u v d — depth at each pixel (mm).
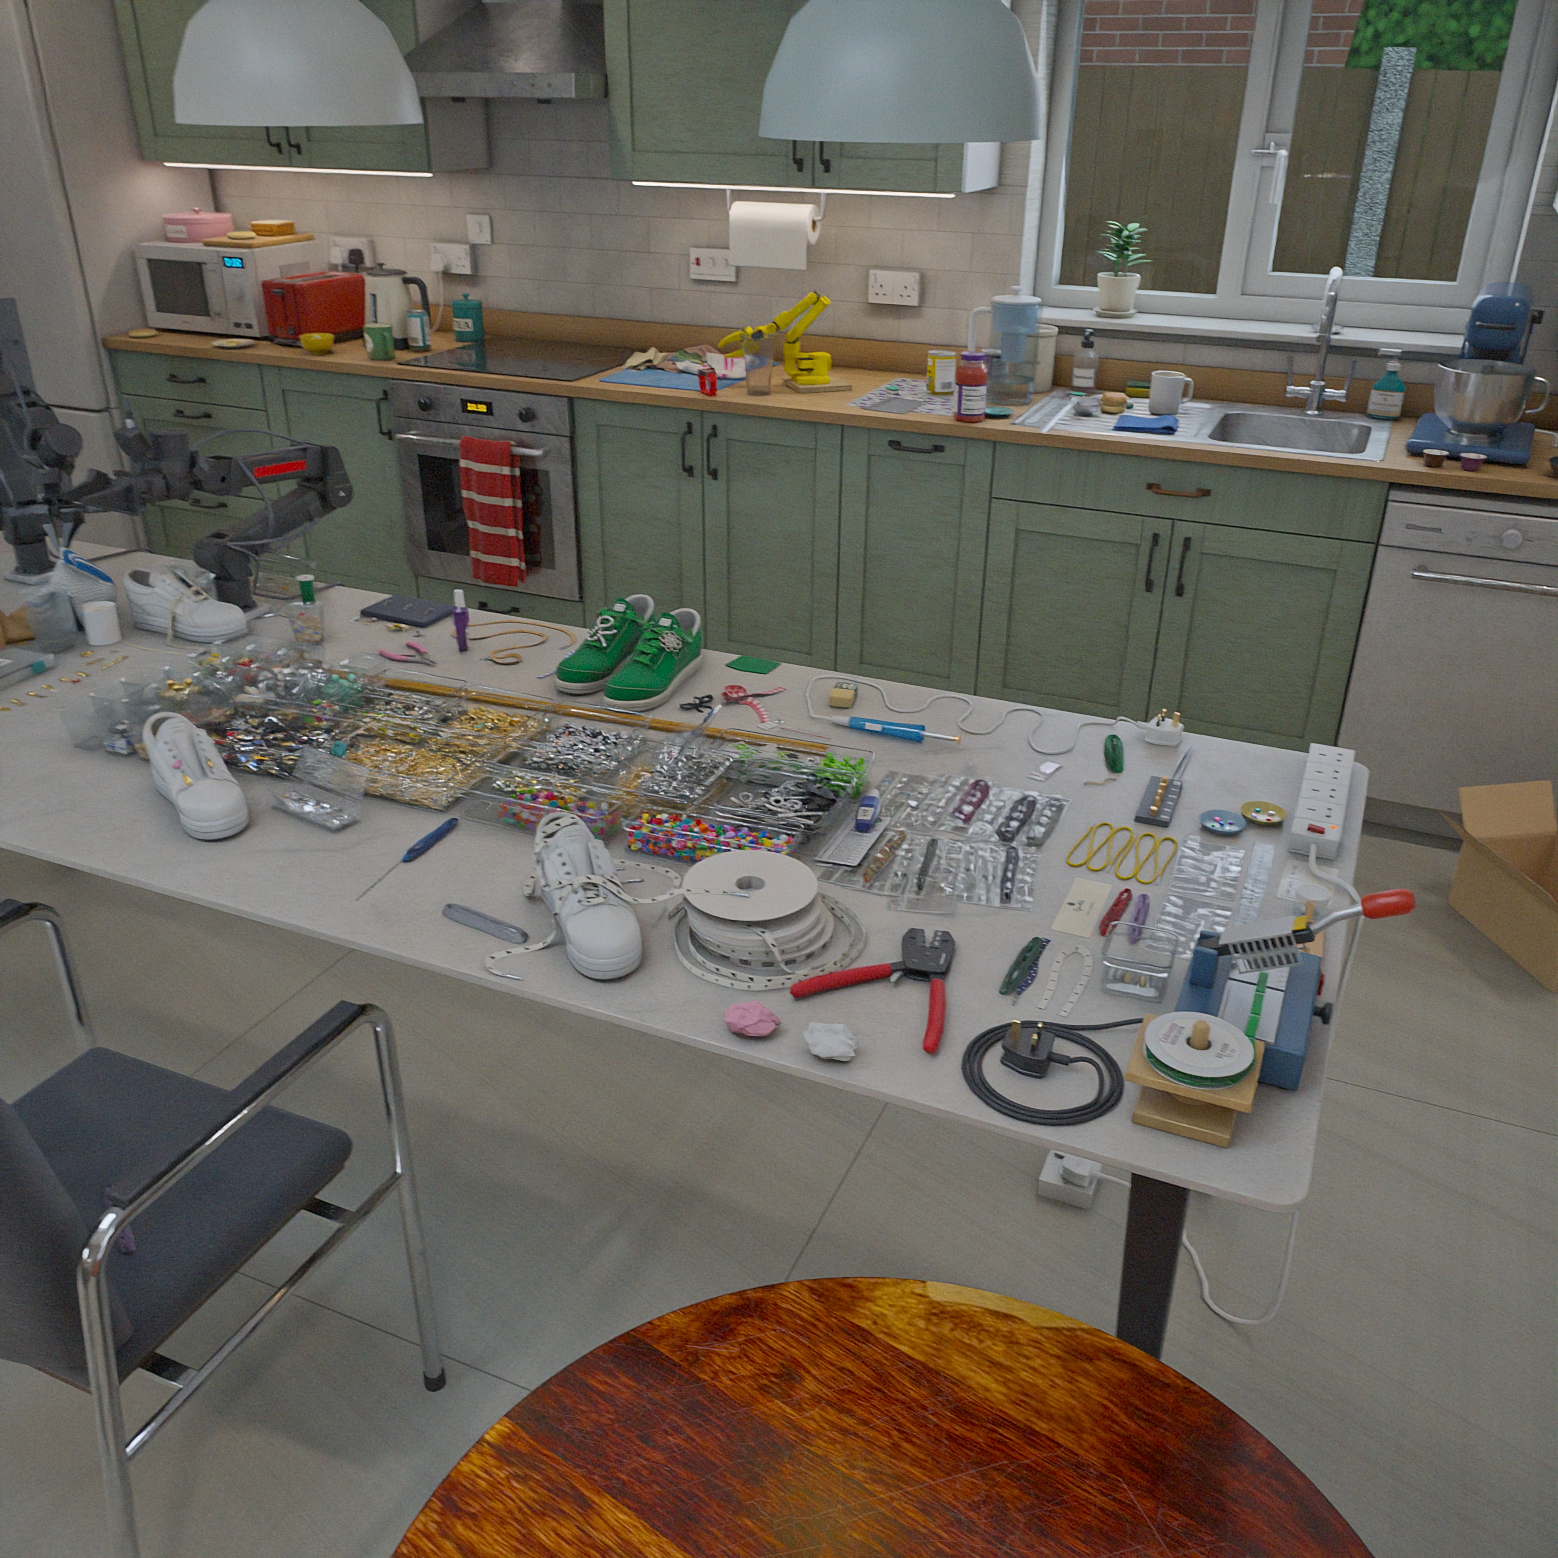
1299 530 3212
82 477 4620
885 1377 1411
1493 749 3224
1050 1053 1411
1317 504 3172
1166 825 1876
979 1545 1250
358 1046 2666
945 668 3731
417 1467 1863
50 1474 1849
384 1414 1936
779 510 3738
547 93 3614
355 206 4542
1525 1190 2343
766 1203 2303
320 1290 2132
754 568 3842
